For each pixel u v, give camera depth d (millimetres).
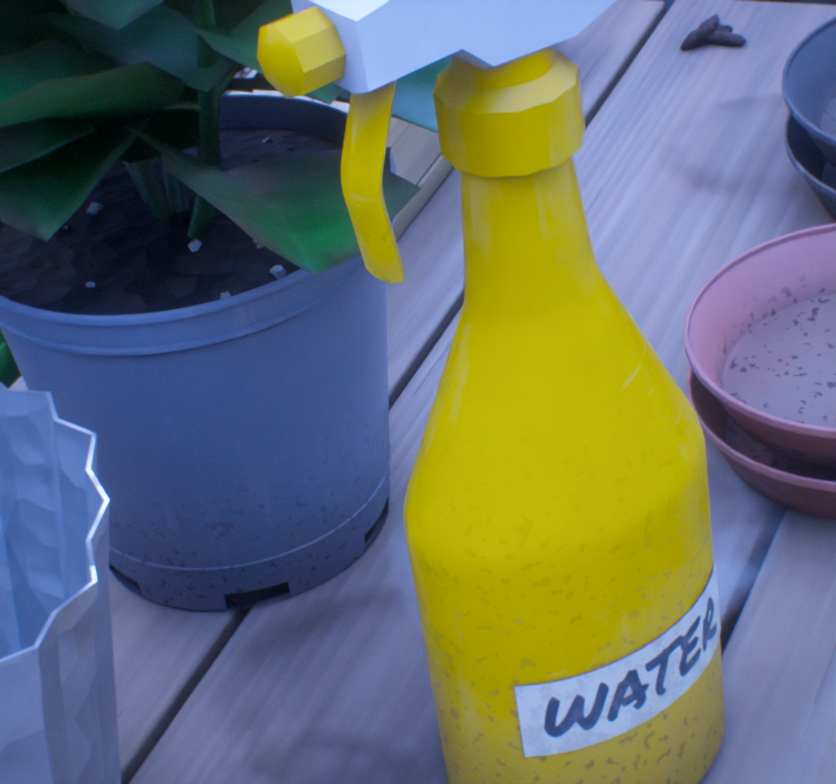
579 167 904
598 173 897
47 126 632
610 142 918
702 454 561
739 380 723
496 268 513
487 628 545
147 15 607
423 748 631
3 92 576
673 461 547
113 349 622
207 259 648
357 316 656
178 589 691
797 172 877
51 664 502
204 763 638
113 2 551
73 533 570
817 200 857
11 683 488
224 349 627
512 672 551
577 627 546
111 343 621
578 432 528
